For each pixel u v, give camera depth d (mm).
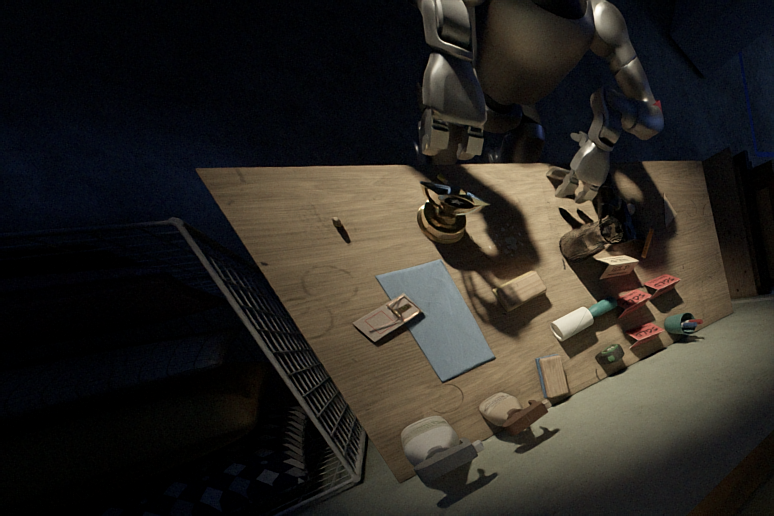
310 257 563
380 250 623
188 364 605
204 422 591
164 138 956
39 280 537
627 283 1010
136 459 545
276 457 682
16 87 815
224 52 1018
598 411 745
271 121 1087
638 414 672
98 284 568
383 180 621
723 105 2618
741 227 1527
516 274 790
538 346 835
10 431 518
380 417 636
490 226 747
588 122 1846
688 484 426
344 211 588
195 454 591
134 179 927
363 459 867
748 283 1624
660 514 389
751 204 1459
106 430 542
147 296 622
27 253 521
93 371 573
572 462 559
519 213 788
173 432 569
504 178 762
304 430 835
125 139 915
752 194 1439
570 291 886
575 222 885
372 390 626
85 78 873
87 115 877
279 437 741
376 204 616
